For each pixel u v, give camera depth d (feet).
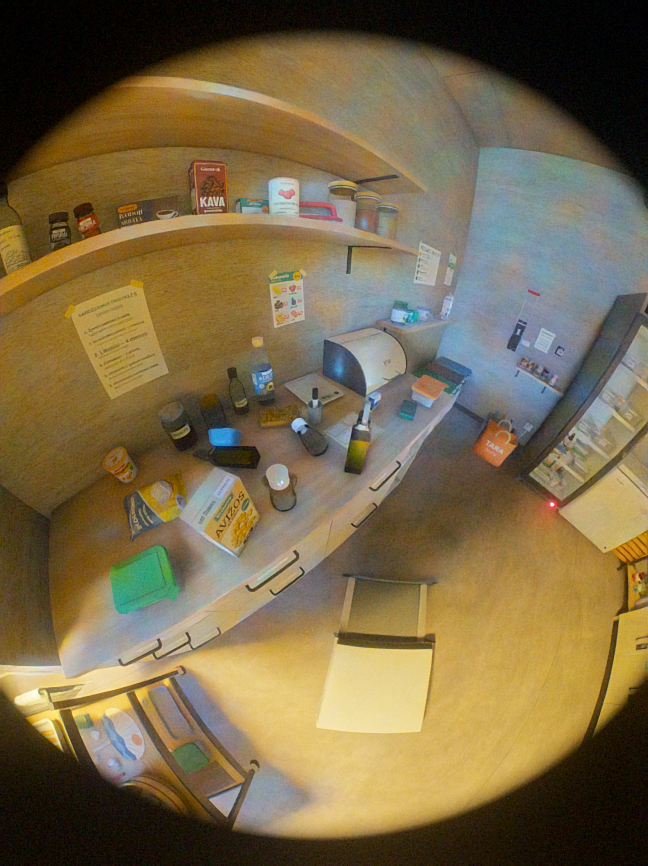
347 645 2.367
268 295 2.095
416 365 6.390
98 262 0.674
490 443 5.386
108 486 1.635
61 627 0.529
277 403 2.698
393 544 4.071
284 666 2.298
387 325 3.532
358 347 2.754
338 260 2.339
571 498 3.433
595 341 2.600
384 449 2.170
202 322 1.792
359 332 3.153
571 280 2.412
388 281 3.217
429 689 1.795
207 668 2.060
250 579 1.279
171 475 1.750
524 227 2.566
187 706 1.215
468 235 3.943
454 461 5.735
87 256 0.490
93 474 1.613
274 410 2.461
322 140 0.736
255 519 1.521
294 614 3.042
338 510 1.684
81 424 1.326
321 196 1.550
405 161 1.544
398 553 3.916
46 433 1.040
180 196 0.860
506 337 4.924
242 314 2.041
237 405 2.366
